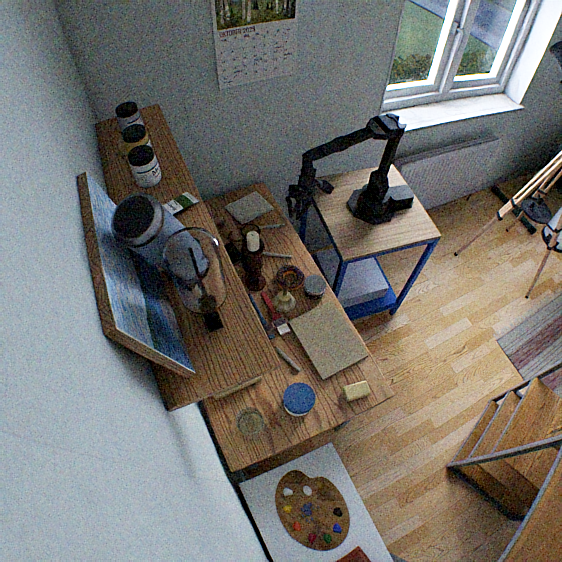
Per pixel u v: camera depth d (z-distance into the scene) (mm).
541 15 1511
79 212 487
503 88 2012
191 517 417
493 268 2311
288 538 1029
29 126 344
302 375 1201
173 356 545
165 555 267
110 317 408
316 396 1164
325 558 991
